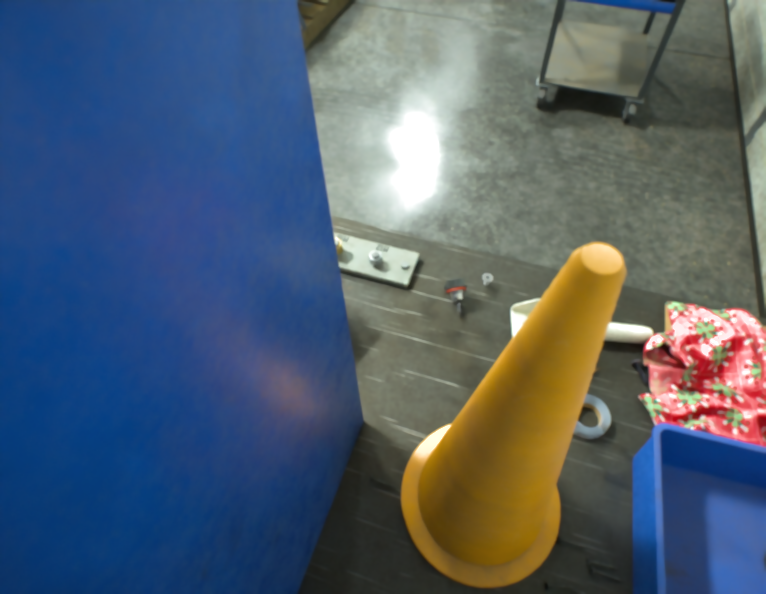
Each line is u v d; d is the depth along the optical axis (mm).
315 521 509
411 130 2486
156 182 165
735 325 680
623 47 2664
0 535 141
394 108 2596
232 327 240
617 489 571
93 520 178
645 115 2540
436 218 2129
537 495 393
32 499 149
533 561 520
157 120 159
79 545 174
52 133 125
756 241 1978
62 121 127
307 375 366
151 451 201
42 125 122
